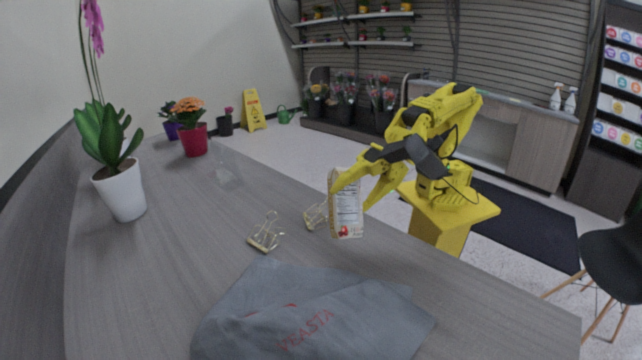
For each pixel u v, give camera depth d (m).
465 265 0.355
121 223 0.474
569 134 1.448
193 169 0.711
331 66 3.668
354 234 0.364
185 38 2.686
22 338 0.153
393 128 0.360
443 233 0.396
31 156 0.381
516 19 1.668
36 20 0.457
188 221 0.484
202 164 0.740
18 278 0.203
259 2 3.167
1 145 0.246
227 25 3.008
